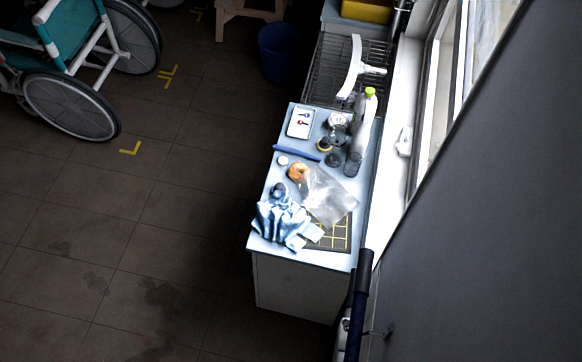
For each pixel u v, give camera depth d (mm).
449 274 662
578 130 394
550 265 390
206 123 3122
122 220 2746
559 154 416
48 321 2447
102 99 2604
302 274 1834
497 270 496
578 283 346
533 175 459
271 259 1778
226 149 3017
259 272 1938
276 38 3280
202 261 2623
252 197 2839
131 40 3019
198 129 3095
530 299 412
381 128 1955
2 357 2358
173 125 3108
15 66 2652
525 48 561
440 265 718
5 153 2970
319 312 2210
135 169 2926
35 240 2674
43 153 2975
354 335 1036
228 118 3147
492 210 549
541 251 410
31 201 2800
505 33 635
